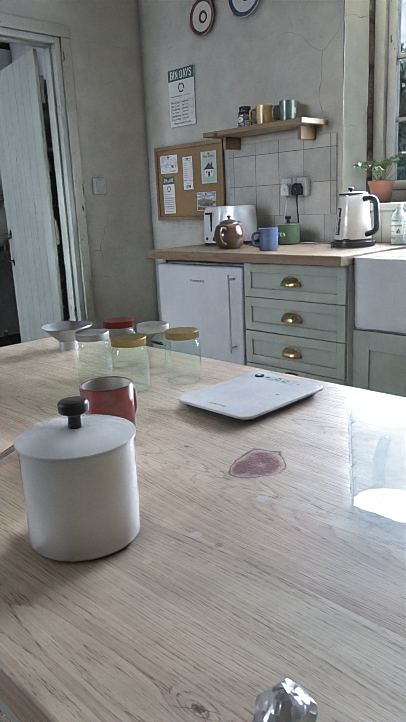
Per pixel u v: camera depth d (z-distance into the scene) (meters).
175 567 0.599
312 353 2.414
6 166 3.935
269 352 2.574
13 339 4.918
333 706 0.426
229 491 0.752
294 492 0.741
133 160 3.647
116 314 3.720
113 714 0.428
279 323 2.503
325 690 0.440
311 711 0.394
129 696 0.443
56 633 0.513
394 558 0.596
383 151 2.912
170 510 0.712
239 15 3.002
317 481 0.767
